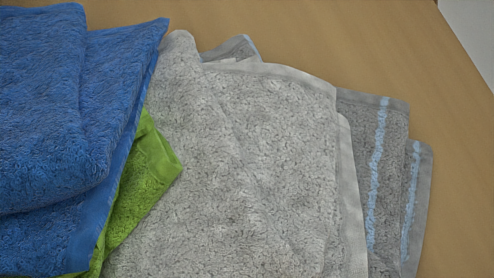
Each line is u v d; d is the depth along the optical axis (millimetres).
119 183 370
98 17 477
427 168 438
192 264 336
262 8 488
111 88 379
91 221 332
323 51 476
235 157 359
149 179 354
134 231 360
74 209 339
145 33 414
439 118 459
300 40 478
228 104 395
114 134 347
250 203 343
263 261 323
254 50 439
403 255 412
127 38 420
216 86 403
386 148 429
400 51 480
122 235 357
